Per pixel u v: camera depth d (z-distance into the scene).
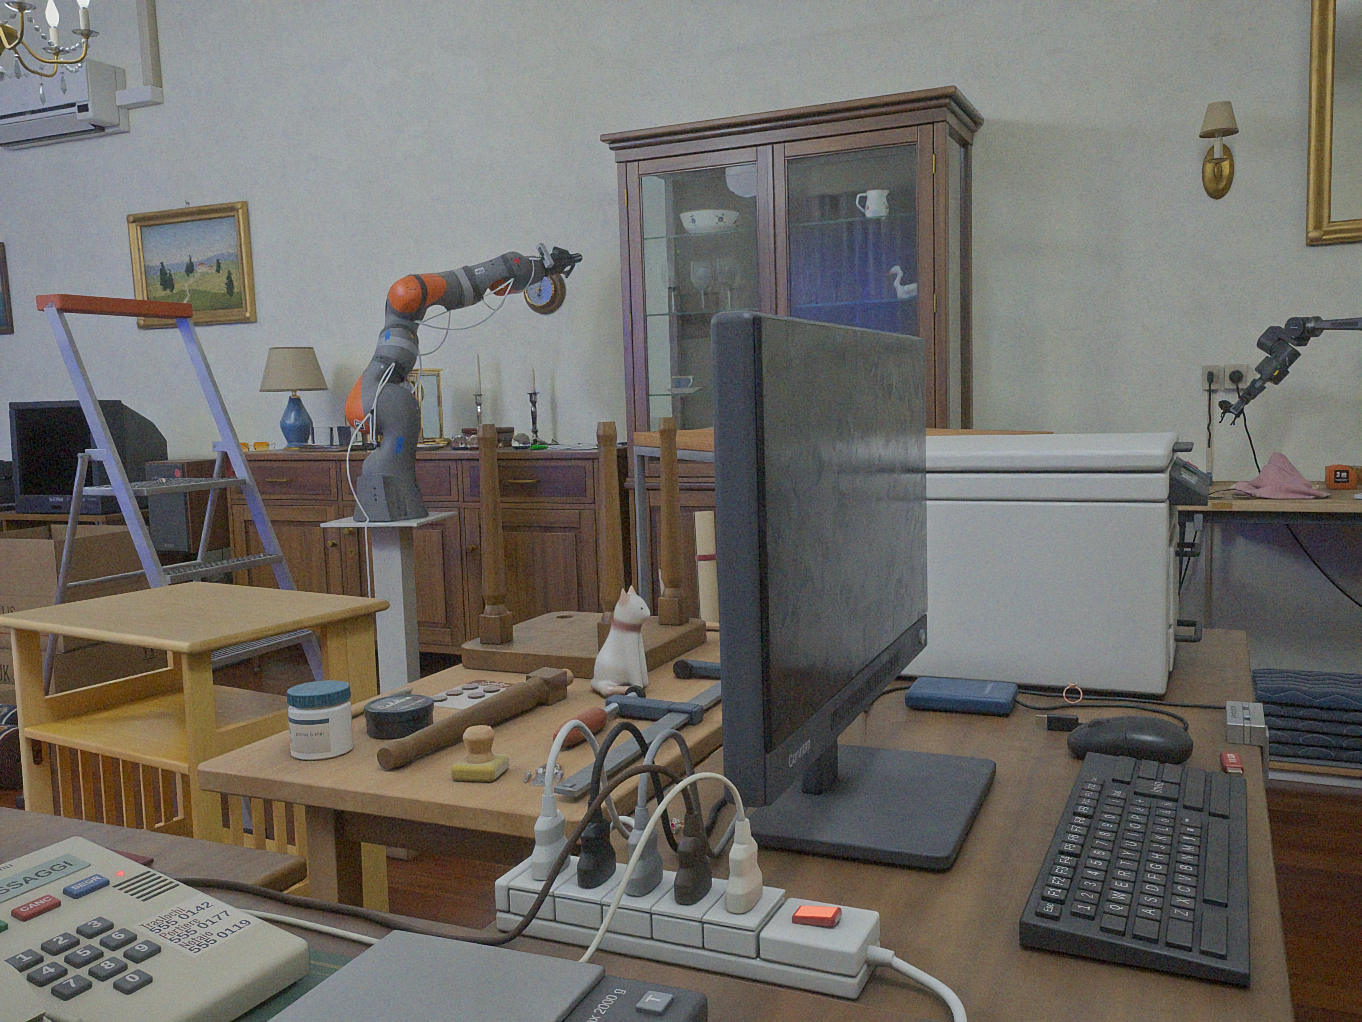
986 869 0.871
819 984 0.698
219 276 5.208
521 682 1.343
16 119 5.374
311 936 0.710
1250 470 3.583
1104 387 3.731
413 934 0.633
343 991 0.575
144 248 5.372
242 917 0.671
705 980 0.641
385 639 3.841
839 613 0.910
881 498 1.031
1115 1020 0.664
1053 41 3.692
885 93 3.923
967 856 0.896
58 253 5.624
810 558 0.838
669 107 4.250
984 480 1.361
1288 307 3.497
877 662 1.027
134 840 1.096
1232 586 3.637
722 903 0.744
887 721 1.262
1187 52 3.541
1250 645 3.633
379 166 4.806
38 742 2.193
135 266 5.383
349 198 4.886
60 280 5.638
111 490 3.056
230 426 3.361
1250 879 0.844
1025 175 3.765
